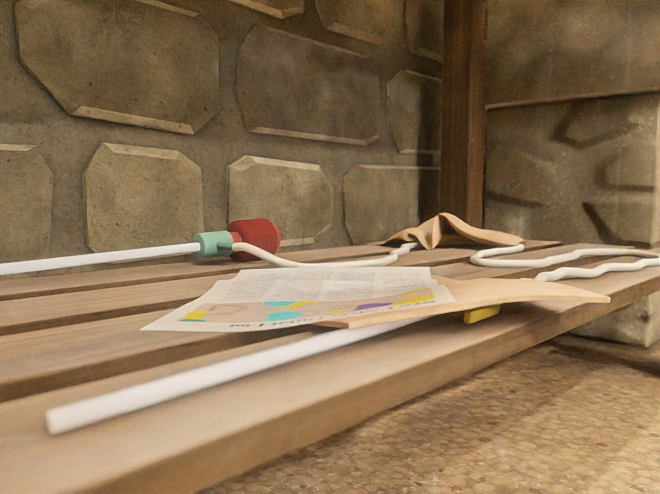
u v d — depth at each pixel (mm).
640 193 1180
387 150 1263
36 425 236
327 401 271
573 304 501
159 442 221
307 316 420
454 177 1244
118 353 342
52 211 757
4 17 701
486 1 1231
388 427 789
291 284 559
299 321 402
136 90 810
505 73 1322
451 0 1222
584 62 1203
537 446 732
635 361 1107
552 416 831
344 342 345
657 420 819
